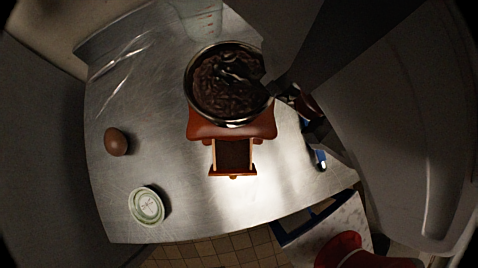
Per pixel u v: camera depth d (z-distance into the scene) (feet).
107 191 1.039
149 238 0.996
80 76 1.349
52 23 0.451
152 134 1.113
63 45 0.775
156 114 1.134
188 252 3.628
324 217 1.360
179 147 1.102
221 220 1.035
